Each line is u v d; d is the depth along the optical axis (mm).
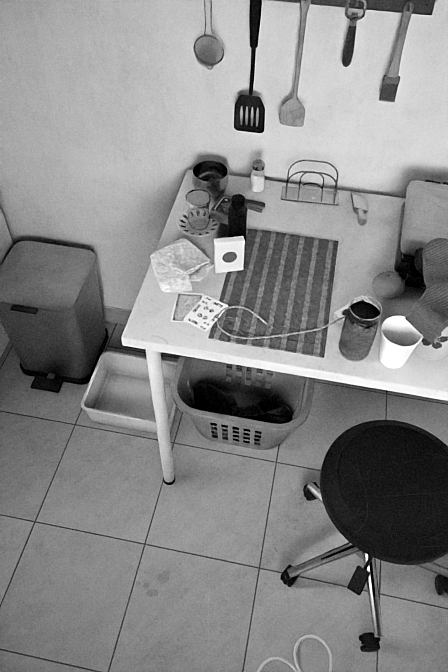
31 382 2135
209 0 1362
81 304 1907
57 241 2047
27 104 1662
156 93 1559
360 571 1382
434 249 1320
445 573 1656
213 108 1558
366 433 1456
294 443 1996
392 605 1689
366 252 1480
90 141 1712
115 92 1580
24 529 1810
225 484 1904
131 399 2091
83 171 1798
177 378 1861
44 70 1574
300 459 1961
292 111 1475
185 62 1481
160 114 1602
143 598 1692
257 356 1279
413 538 1300
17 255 1935
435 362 1275
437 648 1624
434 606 1690
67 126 1689
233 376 2075
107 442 1992
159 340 1303
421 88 1416
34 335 1948
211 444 1991
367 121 1503
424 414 2072
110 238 1986
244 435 1893
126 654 1606
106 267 2096
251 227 1532
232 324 1328
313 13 1339
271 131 1575
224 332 1310
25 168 1834
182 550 1775
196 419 1868
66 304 1820
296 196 1604
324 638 1635
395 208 1583
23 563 1748
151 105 1587
